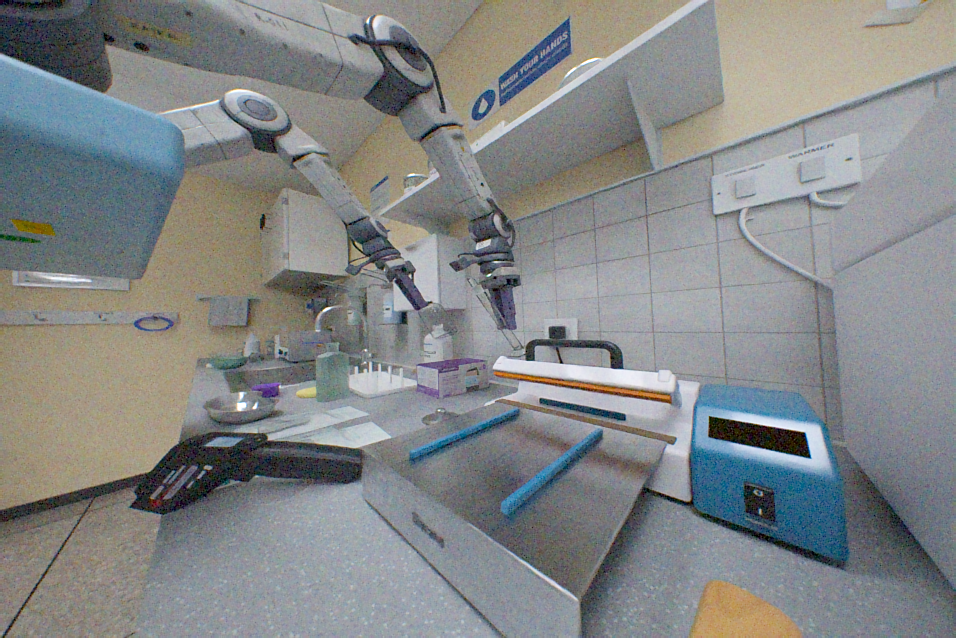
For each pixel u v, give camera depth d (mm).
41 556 1019
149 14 195
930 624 150
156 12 195
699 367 463
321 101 1182
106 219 217
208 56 237
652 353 512
